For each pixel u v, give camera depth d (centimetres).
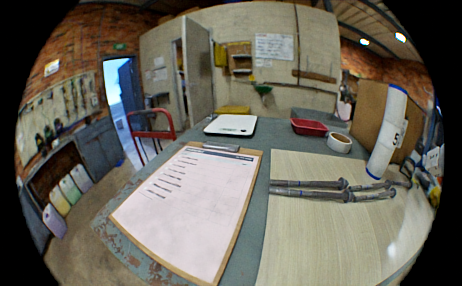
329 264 9.7
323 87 164.5
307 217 17.1
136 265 10.6
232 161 31.0
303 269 10.4
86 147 116.6
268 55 165.1
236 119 54.3
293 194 20.6
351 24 130.8
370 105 28.7
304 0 95.7
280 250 13.5
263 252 13.6
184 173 27.7
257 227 17.1
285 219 17.6
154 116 274.9
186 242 14.8
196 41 136.4
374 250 7.5
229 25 150.1
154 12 171.9
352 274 6.6
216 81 211.1
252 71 187.3
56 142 69.5
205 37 155.9
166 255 12.7
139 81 233.7
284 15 117.4
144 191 22.7
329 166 27.4
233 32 156.5
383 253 5.7
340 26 164.4
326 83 159.0
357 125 39.2
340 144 31.5
